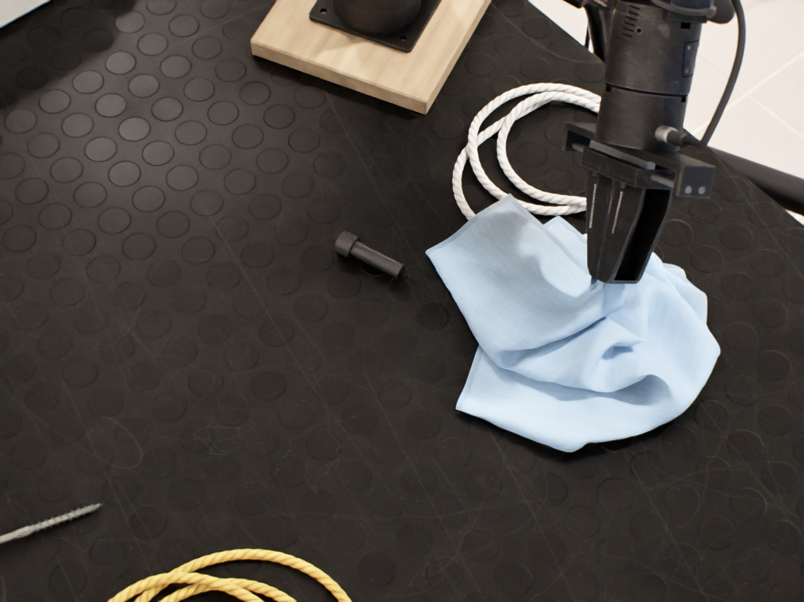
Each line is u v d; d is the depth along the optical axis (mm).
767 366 1103
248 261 1150
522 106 1215
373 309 1128
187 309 1127
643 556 1024
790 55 2464
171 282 1140
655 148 1027
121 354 1106
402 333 1117
